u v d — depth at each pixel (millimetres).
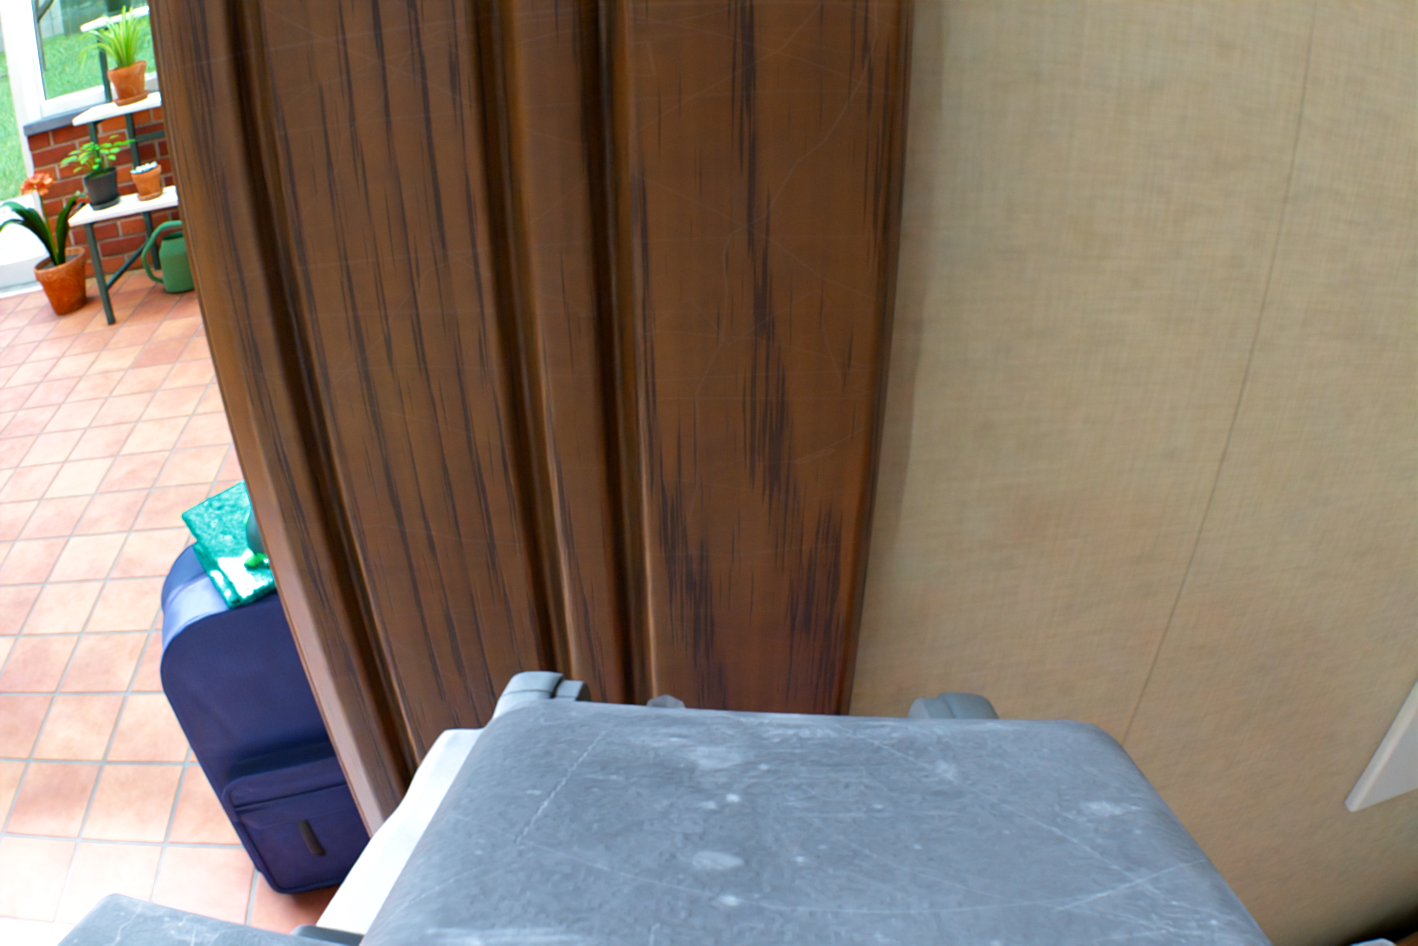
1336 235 182
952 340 188
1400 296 193
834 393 167
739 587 190
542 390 164
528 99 136
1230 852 326
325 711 209
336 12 125
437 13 127
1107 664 248
